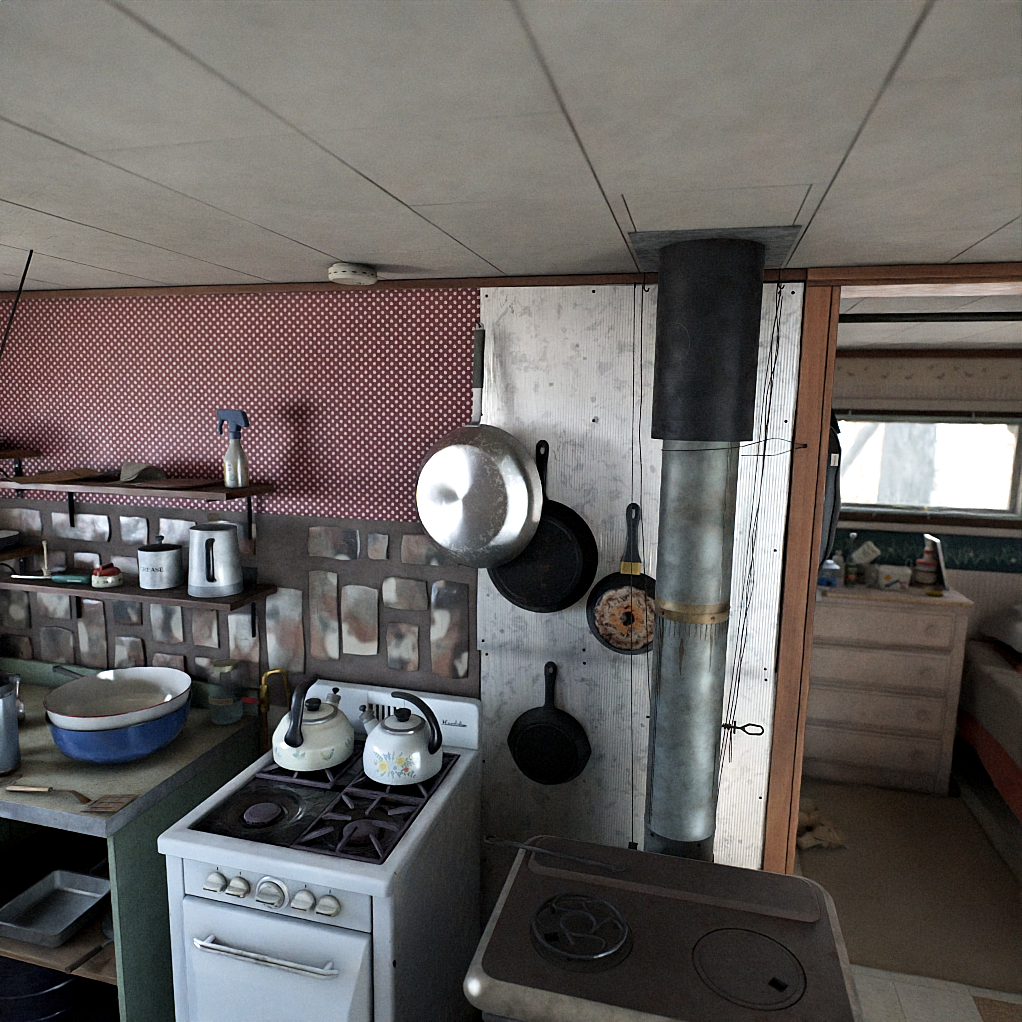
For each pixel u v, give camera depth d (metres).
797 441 1.675
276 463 2.047
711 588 1.476
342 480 2.003
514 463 1.738
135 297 2.088
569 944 1.247
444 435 1.910
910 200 1.106
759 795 1.821
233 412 1.933
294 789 1.734
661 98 0.762
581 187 1.072
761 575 1.749
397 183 1.070
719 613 1.491
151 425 2.135
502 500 1.727
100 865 1.949
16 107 0.816
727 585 1.499
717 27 0.620
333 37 0.650
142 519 2.179
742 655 1.769
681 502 1.465
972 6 0.581
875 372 3.838
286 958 1.472
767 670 1.775
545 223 1.283
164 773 1.807
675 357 1.416
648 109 0.792
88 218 1.305
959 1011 2.237
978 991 2.316
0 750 1.759
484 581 1.928
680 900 1.364
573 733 1.882
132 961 1.706
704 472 1.440
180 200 1.180
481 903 2.063
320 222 1.305
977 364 3.714
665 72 0.704
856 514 3.950
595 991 1.146
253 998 1.499
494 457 1.736
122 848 1.657
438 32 0.638
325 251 1.551
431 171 1.012
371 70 0.712
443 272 1.764
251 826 1.599
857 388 3.870
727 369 1.387
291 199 1.162
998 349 3.671
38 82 0.751
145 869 1.732
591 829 1.947
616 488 1.806
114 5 0.602
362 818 1.641
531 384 1.824
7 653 2.382
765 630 1.764
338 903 1.437
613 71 0.704
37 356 2.203
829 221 1.235
